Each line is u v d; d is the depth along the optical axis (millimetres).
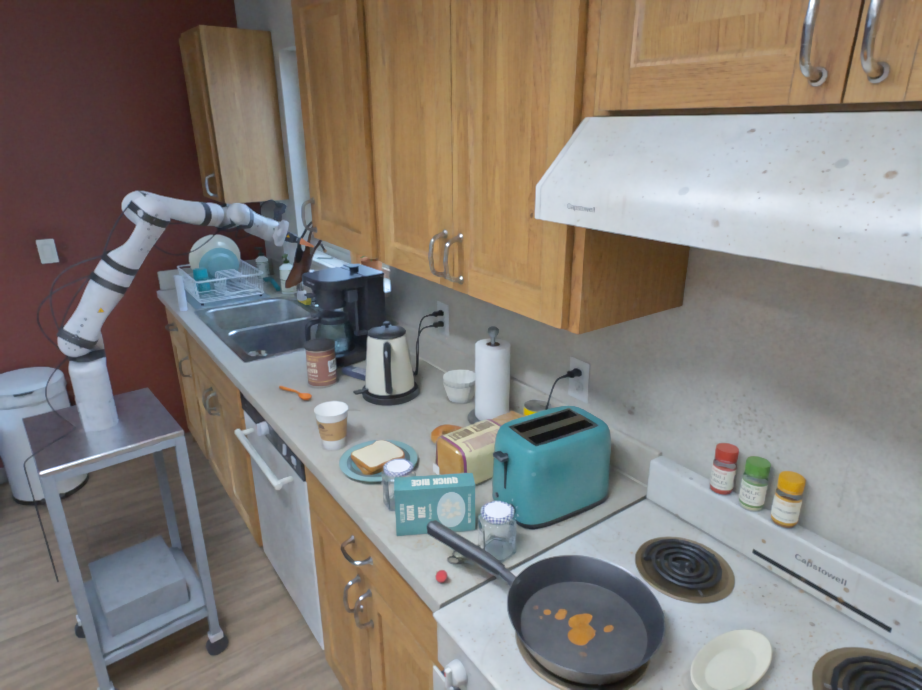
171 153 3143
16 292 2930
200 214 1821
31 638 2189
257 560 2552
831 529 1128
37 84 2761
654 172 799
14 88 2720
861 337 1017
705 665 972
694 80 808
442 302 2076
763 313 1146
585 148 919
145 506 2917
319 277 2098
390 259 1612
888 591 1007
